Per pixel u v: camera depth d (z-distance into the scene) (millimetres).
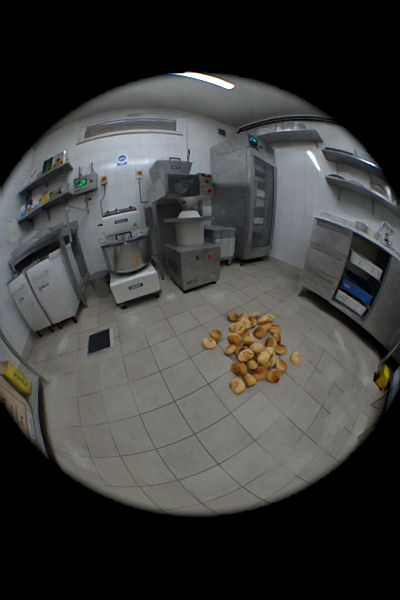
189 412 492
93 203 1128
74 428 255
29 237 601
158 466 226
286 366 605
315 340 759
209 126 1058
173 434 390
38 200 523
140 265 1083
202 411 496
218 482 149
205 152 1394
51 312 753
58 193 662
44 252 972
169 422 443
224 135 1253
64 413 302
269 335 873
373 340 496
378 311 385
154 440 351
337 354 594
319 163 640
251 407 487
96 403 451
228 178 1424
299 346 750
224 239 1643
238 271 1793
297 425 326
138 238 1268
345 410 229
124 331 941
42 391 328
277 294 1305
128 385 592
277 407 454
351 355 527
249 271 1794
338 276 757
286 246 1771
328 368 538
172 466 236
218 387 604
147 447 311
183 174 882
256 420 421
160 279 1651
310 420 316
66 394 419
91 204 1119
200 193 1049
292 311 1064
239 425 415
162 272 1584
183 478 177
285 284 1482
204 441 361
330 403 337
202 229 1205
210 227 1730
